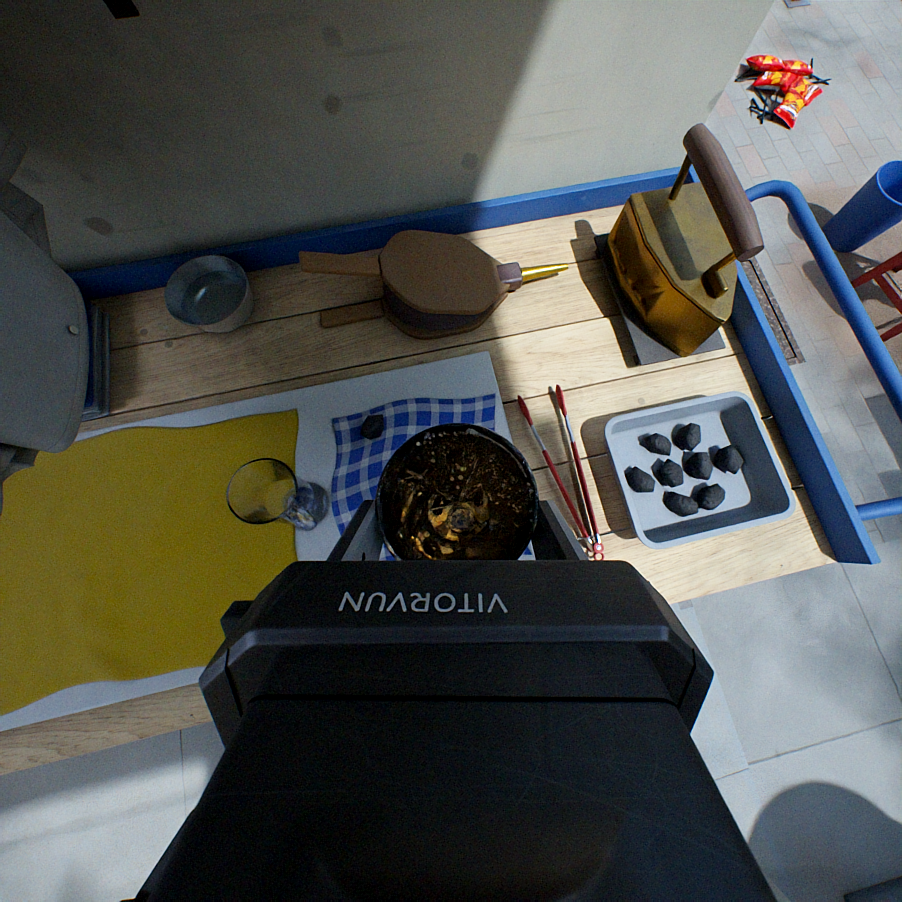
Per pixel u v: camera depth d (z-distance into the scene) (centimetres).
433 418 58.9
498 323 64.6
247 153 51.9
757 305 60.3
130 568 52.9
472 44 46.0
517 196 65.0
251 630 7.8
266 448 57.4
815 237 64.0
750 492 57.5
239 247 61.8
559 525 14.0
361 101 49.1
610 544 55.8
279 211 61.0
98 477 56.0
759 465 56.2
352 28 42.2
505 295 64.6
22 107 42.4
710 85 57.2
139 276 62.2
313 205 61.3
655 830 5.1
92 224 56.3
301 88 46.4
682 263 52.8
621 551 55.5
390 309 63.5
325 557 53.7
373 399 59.6
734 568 55.1
